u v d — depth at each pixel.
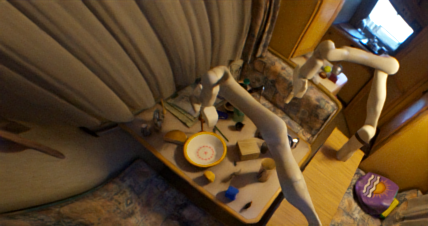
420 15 1.381
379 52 1.862
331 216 1.150
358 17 1.809
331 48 0.606
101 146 0.609
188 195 1.316
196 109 0.575
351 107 2.420
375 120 1.017
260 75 1.224
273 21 0.823
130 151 0.748
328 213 1.143
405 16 1.446
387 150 1.535
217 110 0.861
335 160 1.281
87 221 0.625
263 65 1.138
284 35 0.983
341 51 0.629
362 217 1.634
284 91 1.288
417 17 1.408
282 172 0.621
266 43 0.976
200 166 0.773
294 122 1.514
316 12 0.813
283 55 1.136
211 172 0.795
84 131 0.553
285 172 0.617
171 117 0.750
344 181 1.279
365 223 1.635
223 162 0.883
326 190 1.176
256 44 0.966
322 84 1.291
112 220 0.677
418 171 1.567
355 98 2.324
